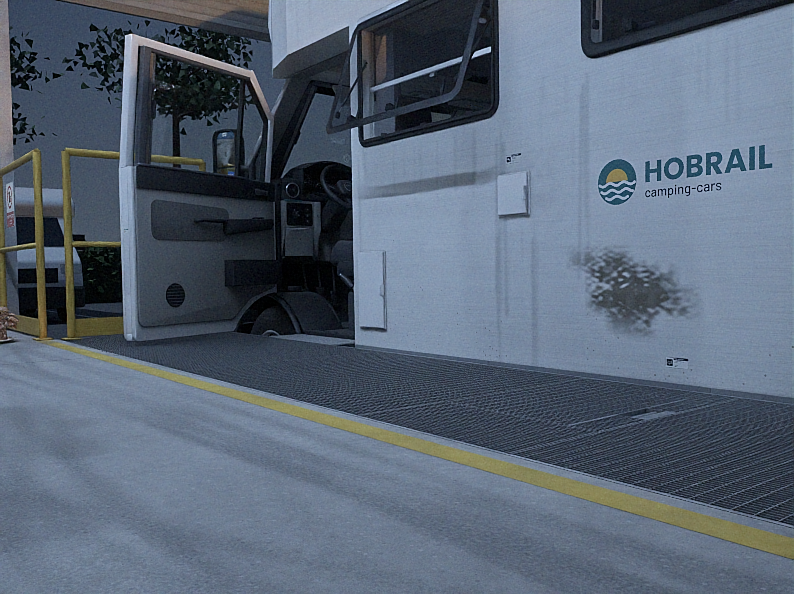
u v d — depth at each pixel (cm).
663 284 224.0
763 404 186.6
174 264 375.9
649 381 228.6
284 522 104.5
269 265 425.8
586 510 107.5
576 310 250.1
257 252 427.7
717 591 80.3
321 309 442.9
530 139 263.3
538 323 263.5
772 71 196.4
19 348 359.1
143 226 359.5
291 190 456.6
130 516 108.2
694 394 202.7
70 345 370.0
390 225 329.3
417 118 404.0
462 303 294.3
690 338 217.7
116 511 110.6
